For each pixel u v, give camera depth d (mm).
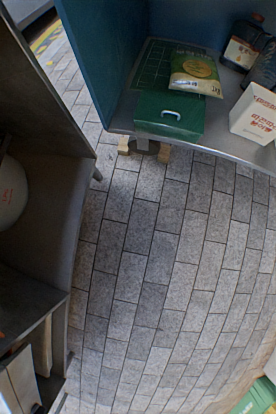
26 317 260
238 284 606
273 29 229
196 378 565
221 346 582
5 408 82
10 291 324
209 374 566
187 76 376
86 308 600
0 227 378
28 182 482
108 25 188
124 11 203
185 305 601
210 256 616
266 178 641
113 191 635
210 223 626
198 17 316
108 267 614
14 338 186
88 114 663
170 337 589
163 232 624
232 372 564
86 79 229
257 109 291
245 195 634
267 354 567
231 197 634
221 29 339
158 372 572
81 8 104
